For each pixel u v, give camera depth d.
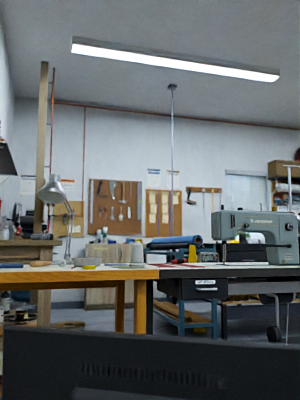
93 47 3.943
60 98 5.517
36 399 1.111
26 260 2.729
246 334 3.756
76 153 5.589
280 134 6.689
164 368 1.022
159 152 5.978
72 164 5.553
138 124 5.929
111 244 5.285
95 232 5.510
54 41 3.983
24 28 3.732
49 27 3.723
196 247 3.475
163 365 1.024
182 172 6.054
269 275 1.708
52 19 3.589
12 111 5.153
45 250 2.702
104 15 3.534
